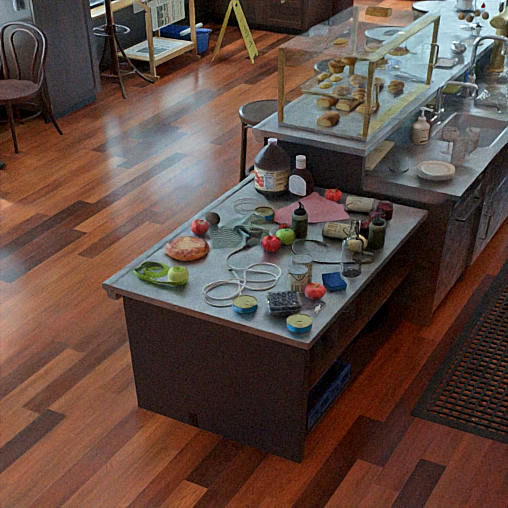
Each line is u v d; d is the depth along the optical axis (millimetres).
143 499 3287
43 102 6015
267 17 8174
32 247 4893
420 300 4133
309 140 3814
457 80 4875
